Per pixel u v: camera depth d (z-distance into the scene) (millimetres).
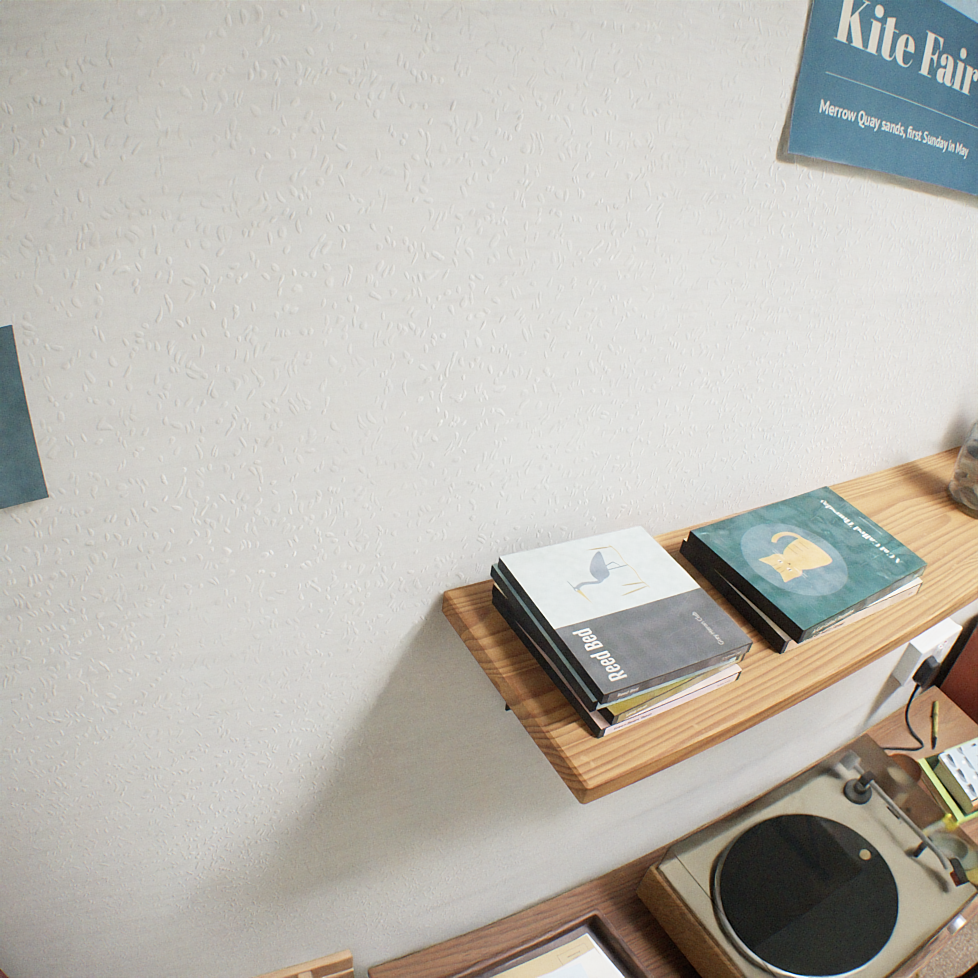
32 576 433
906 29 530
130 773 556
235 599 521
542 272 503
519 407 554
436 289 473
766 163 542
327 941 855
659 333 581
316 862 741
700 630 545
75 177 335
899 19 521
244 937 766
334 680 609
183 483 457
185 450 447
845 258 641
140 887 637
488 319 503
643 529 639
